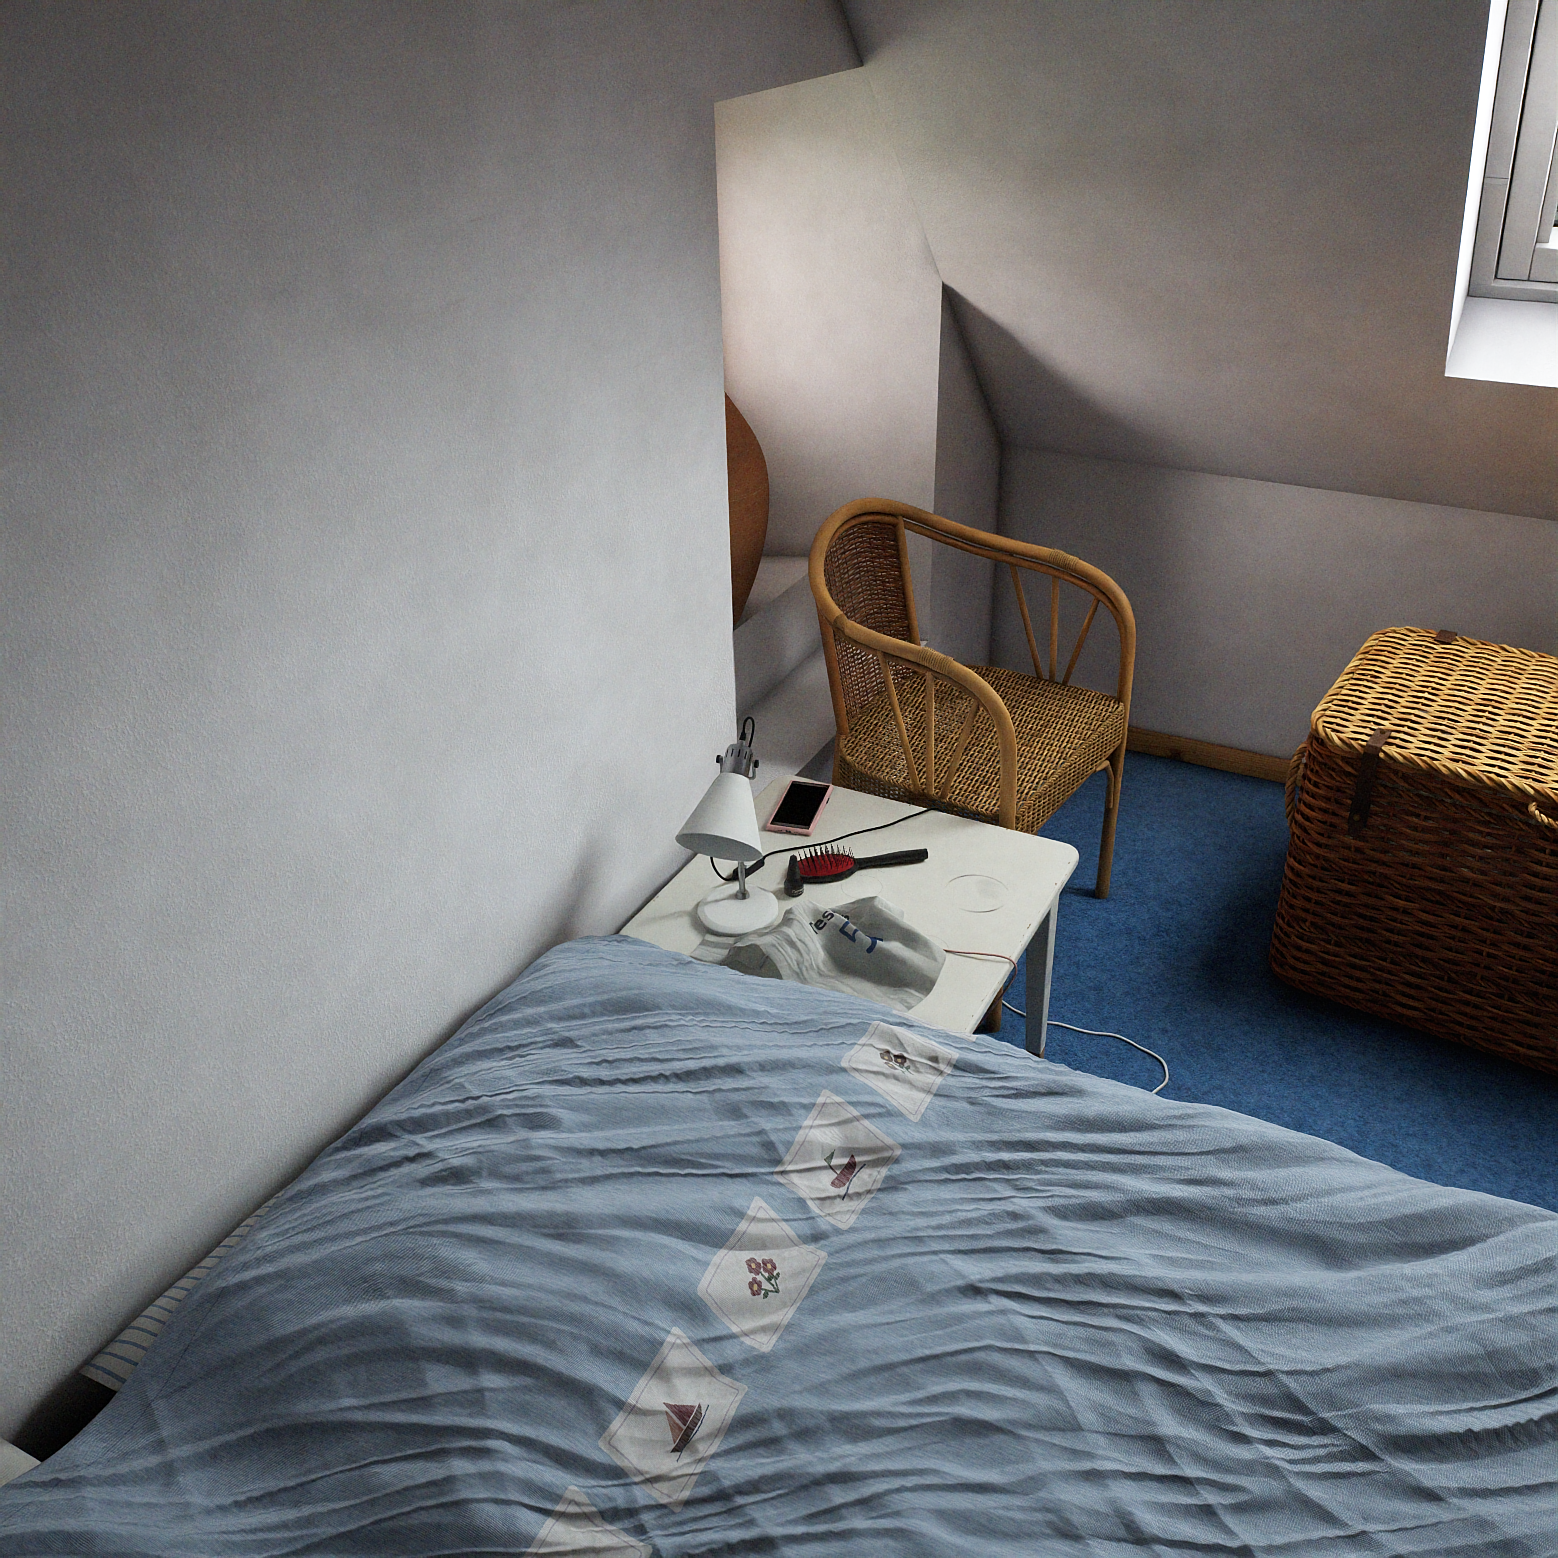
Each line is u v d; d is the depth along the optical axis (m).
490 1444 1.318
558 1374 1.369
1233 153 2.289
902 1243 1.588
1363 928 2.686
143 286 1.292
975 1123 1.741
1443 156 2.156
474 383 1.707
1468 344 2.629
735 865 2.387
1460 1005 2.595
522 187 1.706
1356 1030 2.706
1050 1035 2.707
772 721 2.944
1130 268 2.635
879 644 2.475
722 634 2.384
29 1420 1.465
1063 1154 1.693
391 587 1.658
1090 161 2.412
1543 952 2.471
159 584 1.376
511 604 1.864
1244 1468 1.371
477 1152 1.575
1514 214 2.456
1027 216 2.595
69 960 1.381
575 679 2.031
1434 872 2.514
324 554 1.555
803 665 3.153
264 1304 1.441
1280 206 2.363
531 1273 1.449
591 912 2.210
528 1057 1.727
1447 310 2.462
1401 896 2.575
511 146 1.674
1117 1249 1.585
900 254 2.844
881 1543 1.311
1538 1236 1.577
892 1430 1.407
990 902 2.289
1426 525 3.049
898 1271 1.557
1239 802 3.378
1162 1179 1.658
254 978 1.604
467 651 1.806
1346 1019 2.733
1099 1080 1.804
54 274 1.216
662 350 2.042
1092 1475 1.367
